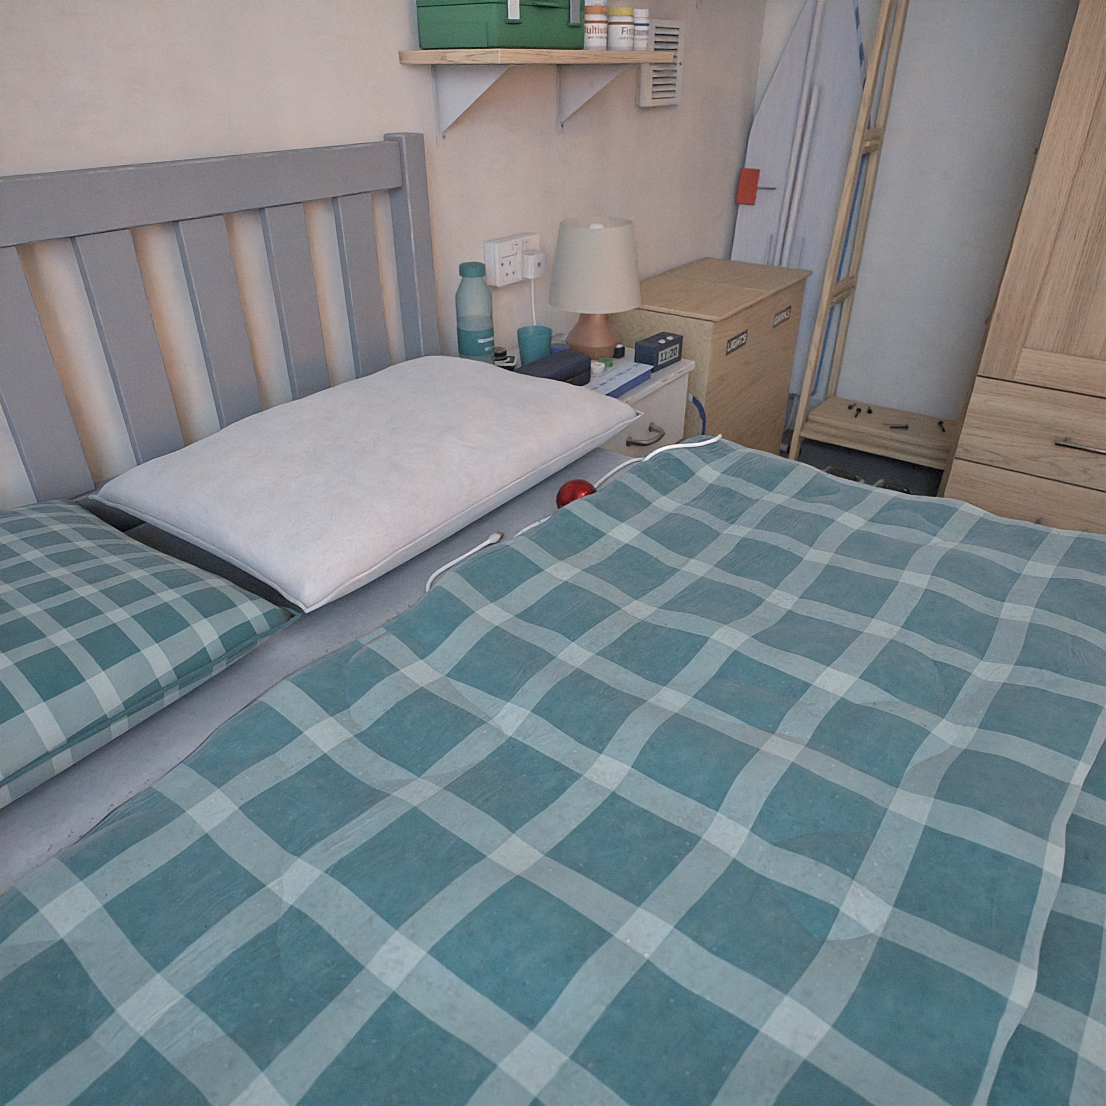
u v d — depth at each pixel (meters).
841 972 0.519
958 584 0.895
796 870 0.586
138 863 0.593
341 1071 0.470
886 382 2.572
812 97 2.274
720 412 2.067
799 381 2.579
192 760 0.685
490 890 0.560
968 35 2.083
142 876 0.585
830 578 0.921
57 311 1.044
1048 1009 0.516
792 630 0.833
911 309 2.439
